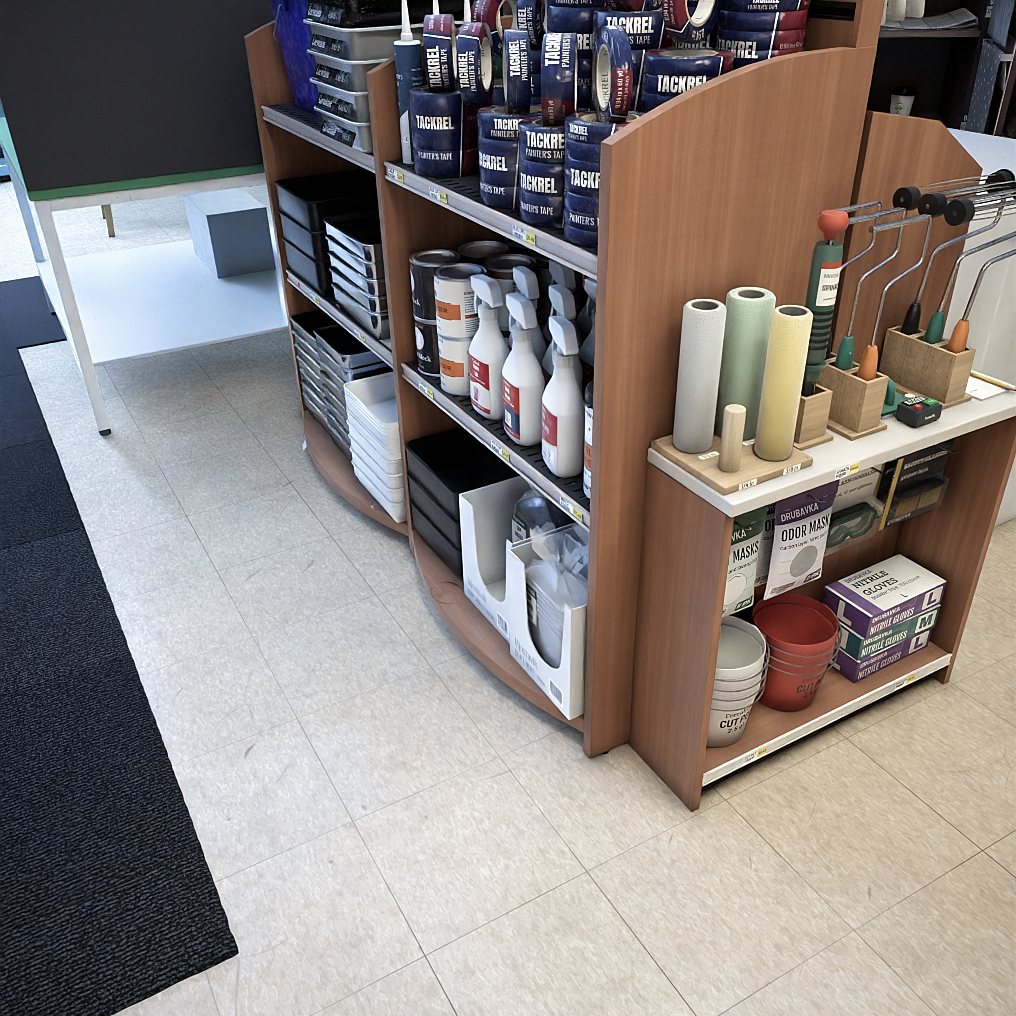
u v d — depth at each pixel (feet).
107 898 5.294
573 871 5.388
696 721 5.382
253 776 6.037
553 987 4.816
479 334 6.075
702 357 4.597
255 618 7.398
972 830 5.578
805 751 6.114
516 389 5.758
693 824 5.646
